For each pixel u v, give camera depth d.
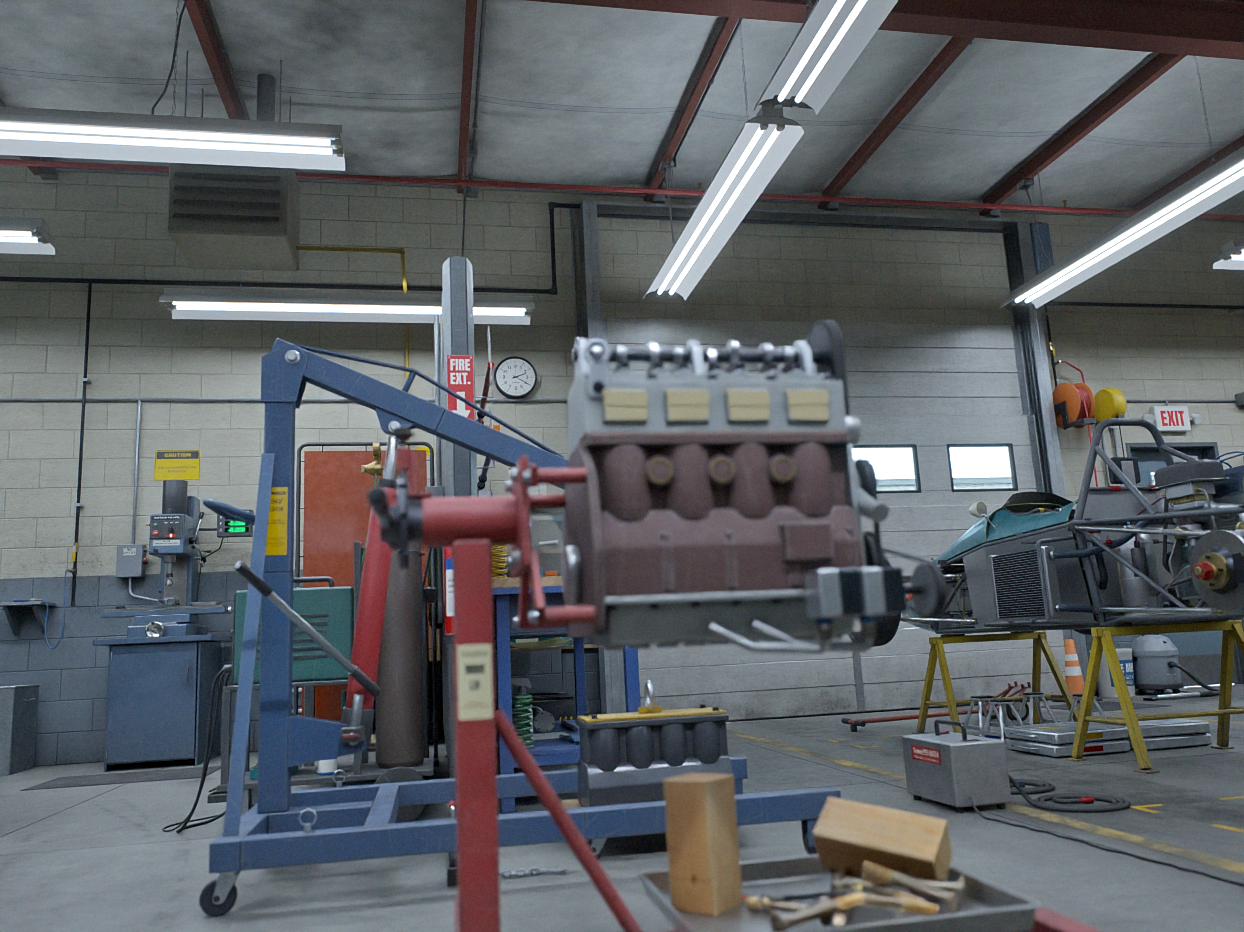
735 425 1.537
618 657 6.785
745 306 7.724
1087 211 7.549
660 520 1.482
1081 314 8.323
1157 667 7.339
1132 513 4.282
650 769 2.803
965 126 7.035
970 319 8.101
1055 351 8.202
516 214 7.495
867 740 5.285
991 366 7.977
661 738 2.842
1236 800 3.072
